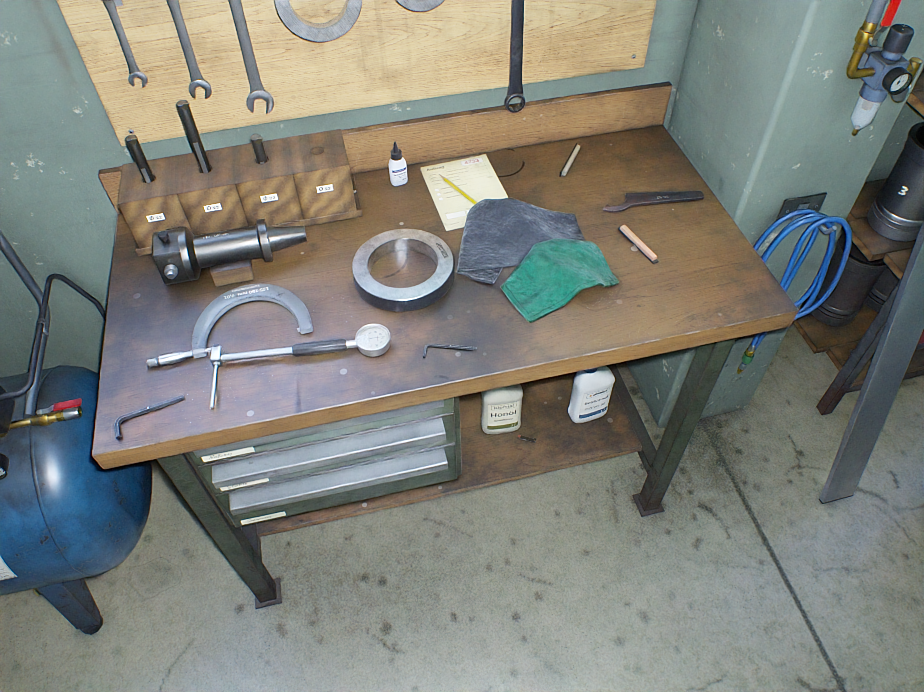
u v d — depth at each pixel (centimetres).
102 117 132.2
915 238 179.6
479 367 115.3
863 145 137.2
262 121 139.2
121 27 115.3
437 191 143.9
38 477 136.7
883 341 157.6
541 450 184.2
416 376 114.4
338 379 114.3
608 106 150.2
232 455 123.3
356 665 169.0
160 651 171.5
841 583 179.0
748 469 200.6
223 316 123.4
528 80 146.5
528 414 191.4
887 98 129.0
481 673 167.4
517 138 151.1
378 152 145.5
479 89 145.4
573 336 119.1
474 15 132.8
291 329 121.2
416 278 128.4
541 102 146.2
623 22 141.2
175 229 125.6
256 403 111.6
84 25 117.2
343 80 136.7
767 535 187.9
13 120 128.2
